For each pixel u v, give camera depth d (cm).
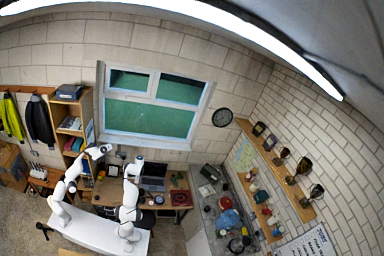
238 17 28.4
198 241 152.8
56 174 167.2
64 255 85.9
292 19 19.7
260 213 122.7
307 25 18.1
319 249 63.5
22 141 119.0
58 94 95.8
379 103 19.4
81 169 112.4
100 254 139.2
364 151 53.6
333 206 68.5
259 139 149.9
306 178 98.8
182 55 126.7
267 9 21.4
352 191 56.9
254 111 175.9
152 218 169.0
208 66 137.1
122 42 108.6
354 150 61.9
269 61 142.0
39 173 146.4
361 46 9.9
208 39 121.0
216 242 128.8
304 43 29.3
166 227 208.1
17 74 86.5
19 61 80.0
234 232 142.2
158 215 200.9
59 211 94.1
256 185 147.5
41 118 112.3
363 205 44.8
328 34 15.5
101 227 129.0
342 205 61.5
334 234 58.3
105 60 114.1
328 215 69.9
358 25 6.8
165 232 200.7
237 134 199.5
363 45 9.2
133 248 121.5
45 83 107.0
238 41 105.5
